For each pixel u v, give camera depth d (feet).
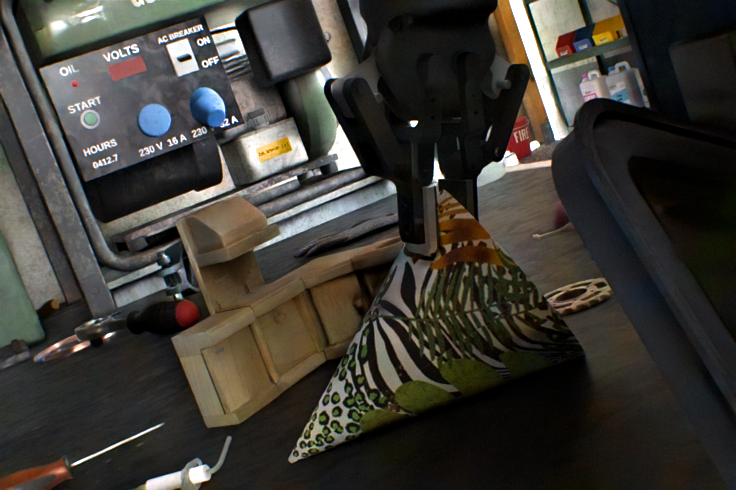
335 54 8.094
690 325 0.636
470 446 1.724
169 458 2.325
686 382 0.645
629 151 0.755
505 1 22.770
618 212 0.677
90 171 5.623
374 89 1.719
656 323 0.662
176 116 5.798
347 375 1.919
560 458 1.542
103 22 5.649
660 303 0.661
